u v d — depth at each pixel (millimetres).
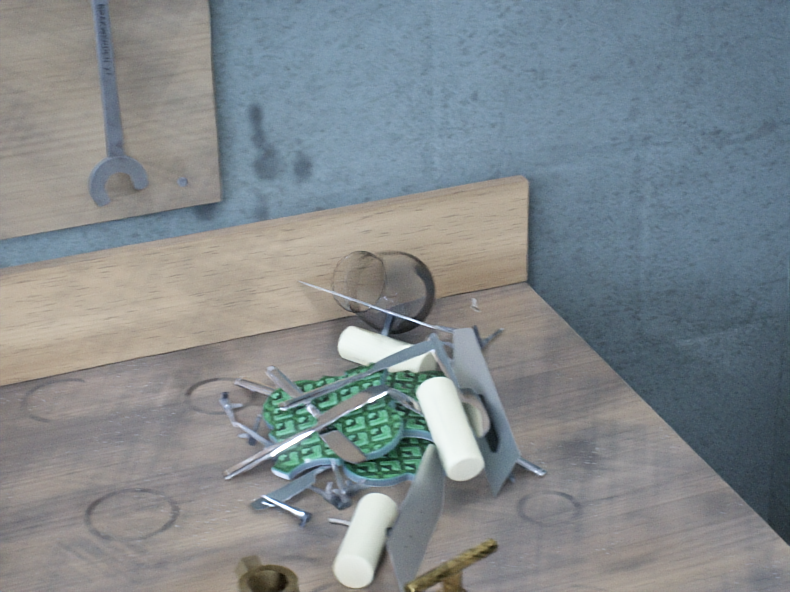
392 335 1960
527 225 2030
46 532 1658
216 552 1627
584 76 2010
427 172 1990
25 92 1775
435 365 1878
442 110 1965
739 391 2281
